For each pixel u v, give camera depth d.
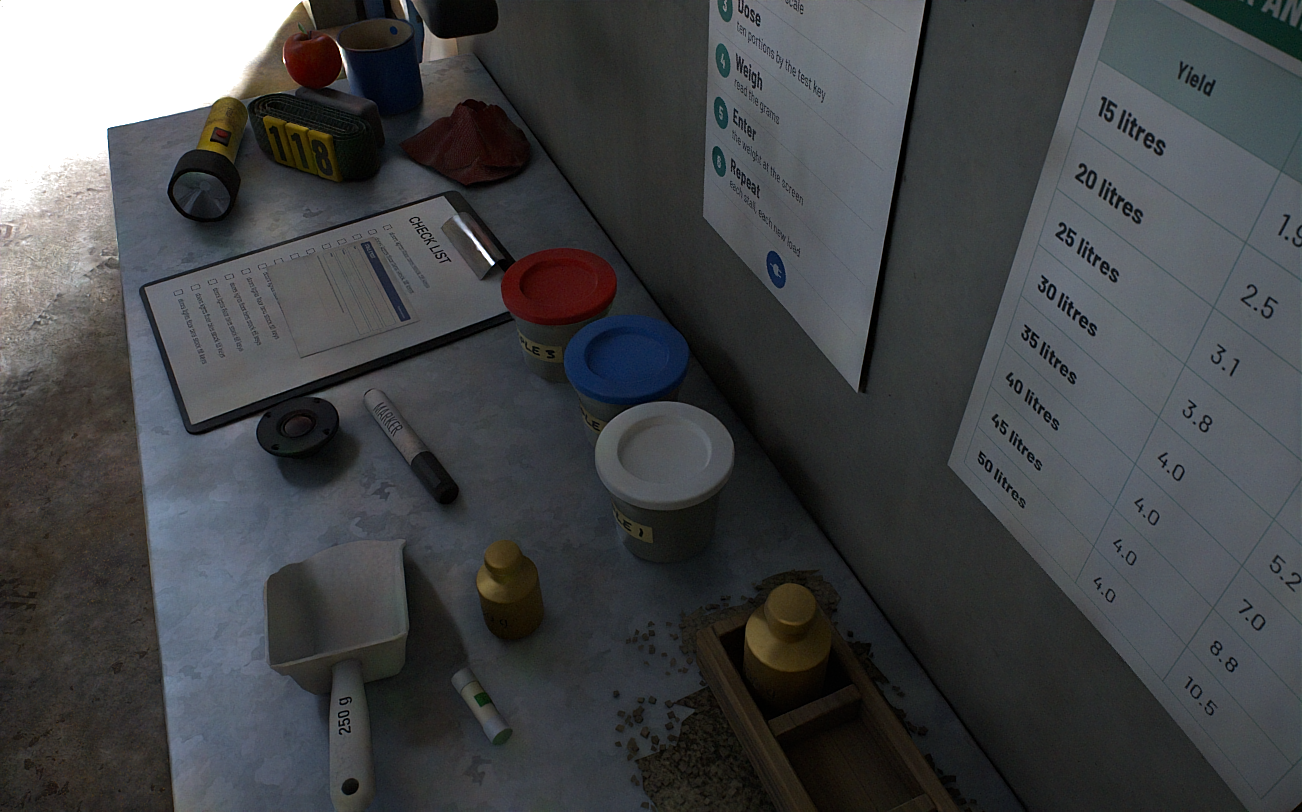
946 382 0.526
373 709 0.628
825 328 0.622
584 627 0.669
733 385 0.810
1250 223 0.329
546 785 0.590
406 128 1.162
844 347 0.606
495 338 0.886
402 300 0.920
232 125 1.104
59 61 3.326
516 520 0.736
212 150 1.035
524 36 1.073
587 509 0.742
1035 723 0.544
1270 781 0.388
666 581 0.694
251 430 0.809
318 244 0.989
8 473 1.983
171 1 3.671
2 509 1.915
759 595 0.683
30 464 1.999
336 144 1.047
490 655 0.655
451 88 1.232
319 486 0.764
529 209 1.034
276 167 1.105
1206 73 0.328
